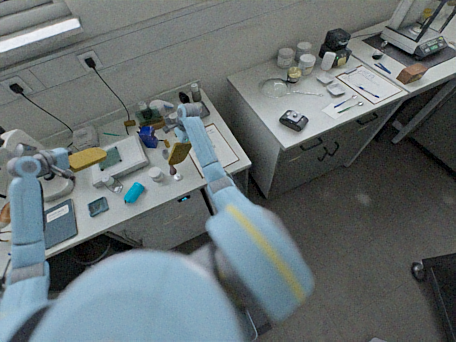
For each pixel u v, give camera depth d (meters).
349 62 1.387
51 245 0.933
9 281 0.592
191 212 1.303
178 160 1.032
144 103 1.221
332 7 1.384
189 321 0.244
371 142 2.095
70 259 1.630
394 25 1.372
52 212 1.020
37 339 0.260
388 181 1.866
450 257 1.207
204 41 1.211
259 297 0.291
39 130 1.212
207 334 0.242
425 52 1.282
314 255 1.623
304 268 0.310
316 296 1.485
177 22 1.037
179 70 1.287
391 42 1.416
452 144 1.681
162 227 1.297
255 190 1.959
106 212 1.004
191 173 1.066
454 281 1.287
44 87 1.015
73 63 0.989
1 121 1.090
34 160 0.661
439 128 1.721
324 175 1.963
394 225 1.672
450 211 1.680
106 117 1.288
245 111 1.410
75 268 1.640
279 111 1.223
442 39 1.307
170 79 1.309
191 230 1.568
